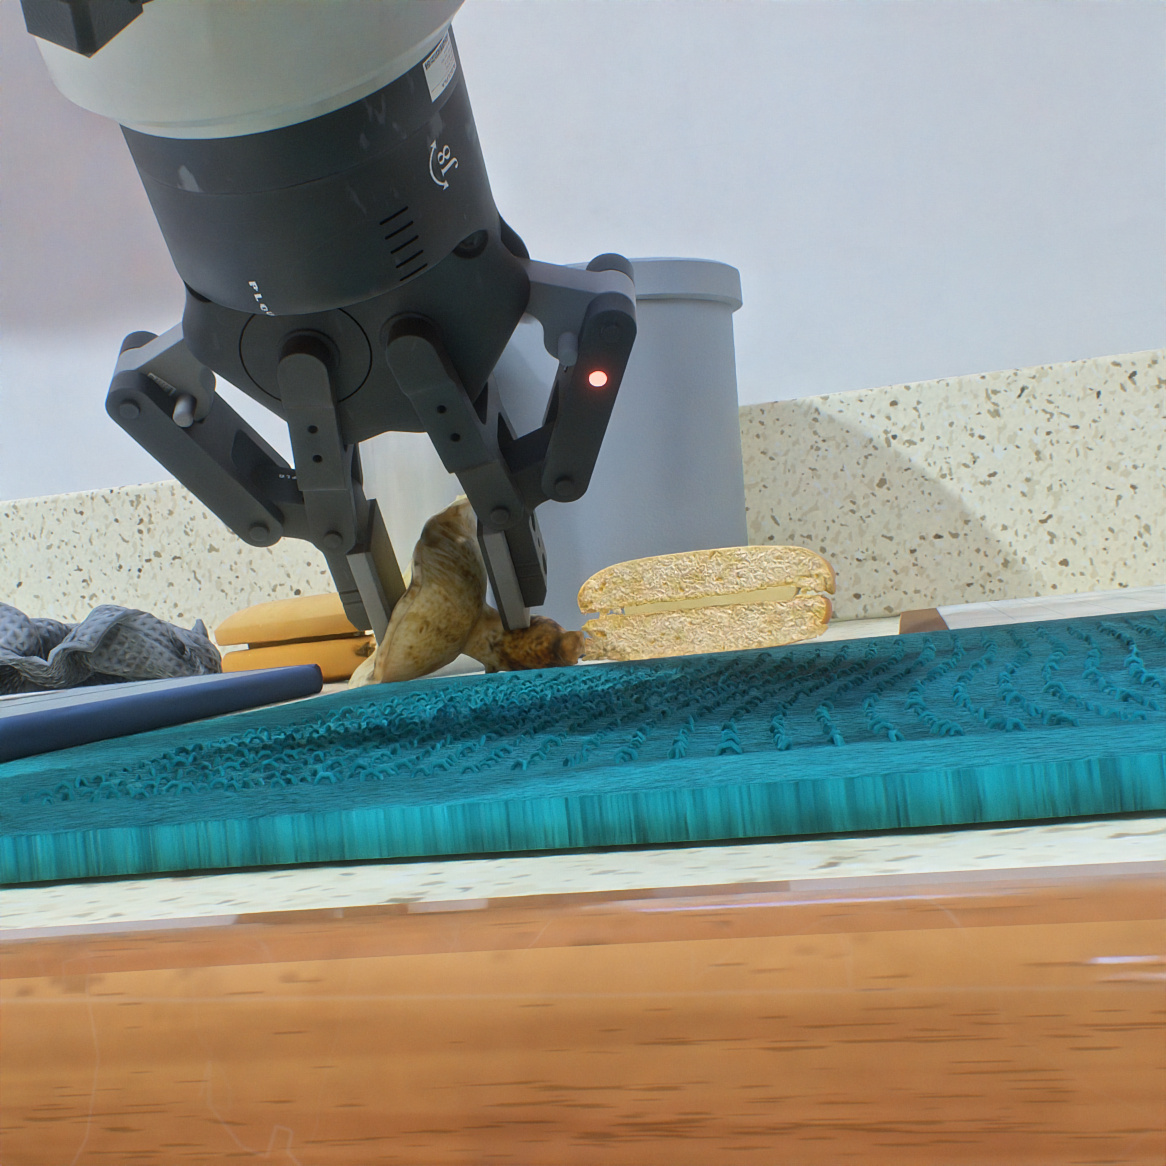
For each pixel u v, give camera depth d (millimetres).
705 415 635
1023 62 719
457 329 436
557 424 454
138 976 116
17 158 834
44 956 120
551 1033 107
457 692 394
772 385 749
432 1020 110
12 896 175
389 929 114
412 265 401
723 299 645
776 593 522
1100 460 704
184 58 352
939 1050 102
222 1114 113
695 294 629
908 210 732
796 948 105
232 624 647
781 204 745
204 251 399
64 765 278
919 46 729
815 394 745
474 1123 109
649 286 618
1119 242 713
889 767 159
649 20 756
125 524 812
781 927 106
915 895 106
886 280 736
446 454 454
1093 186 714
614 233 764
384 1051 110
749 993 105
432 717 313
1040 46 717
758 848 155
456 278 426
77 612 820
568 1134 107
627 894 114
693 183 754
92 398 829
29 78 831
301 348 432
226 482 467
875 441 725
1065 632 382
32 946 122
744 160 748
